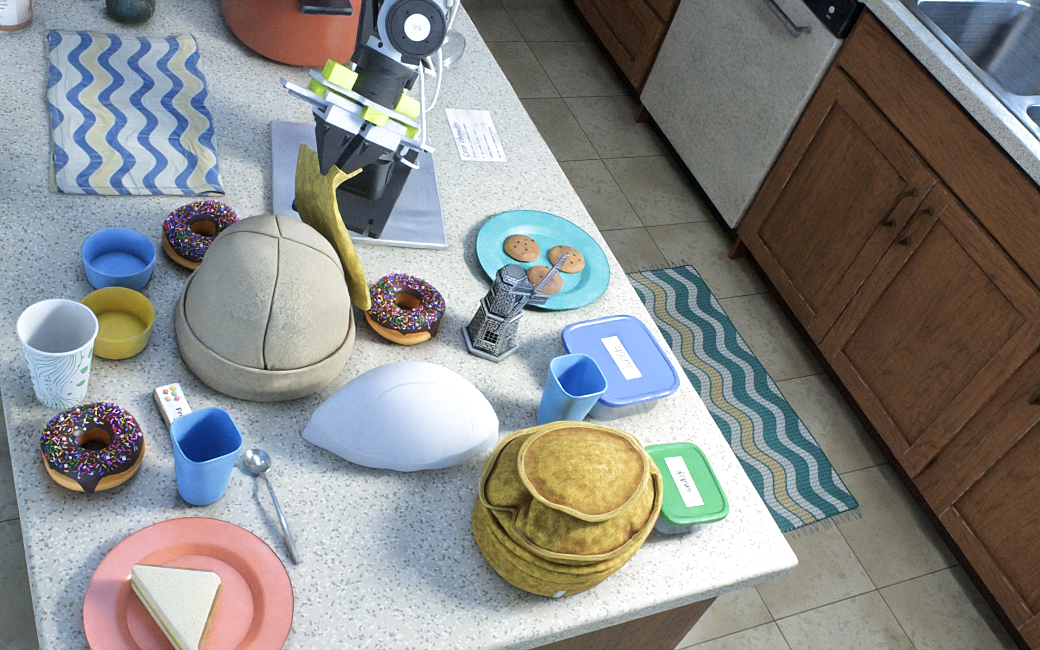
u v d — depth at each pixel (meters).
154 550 1.093
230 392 1.247
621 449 1.193
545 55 3.638
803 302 2.853
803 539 2.538
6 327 1.239
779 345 2.973
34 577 1.055
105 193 1.412
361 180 1.494
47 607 1.038
